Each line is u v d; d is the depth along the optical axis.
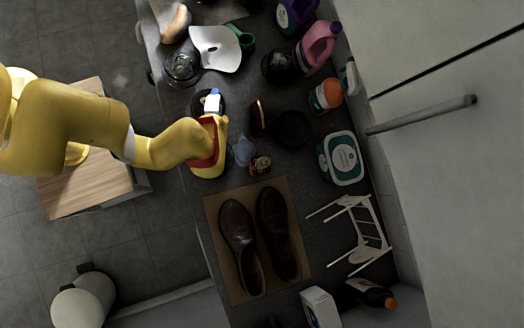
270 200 0.896
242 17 0.987
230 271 0.878
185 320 1.256
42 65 1.600
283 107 0.989
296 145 0.958
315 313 0.822
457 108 0.274
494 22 0.247
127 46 1.752
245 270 0.865
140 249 1.642
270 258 0.915
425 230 0.416
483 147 0.298
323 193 0.991
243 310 0.876
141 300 1.607
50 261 1.497
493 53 0.259
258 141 0.952
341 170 0.919
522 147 0.256
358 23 0.428
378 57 0.412
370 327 0.829
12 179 1.489
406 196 0.438
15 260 1.440
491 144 0.288
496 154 0.285
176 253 1.693
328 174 0.942
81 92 0.427
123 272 1.601
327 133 1.021
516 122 0.256
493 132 0.283
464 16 0.275
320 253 0.963
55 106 0.386
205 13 0.955
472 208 0.330
